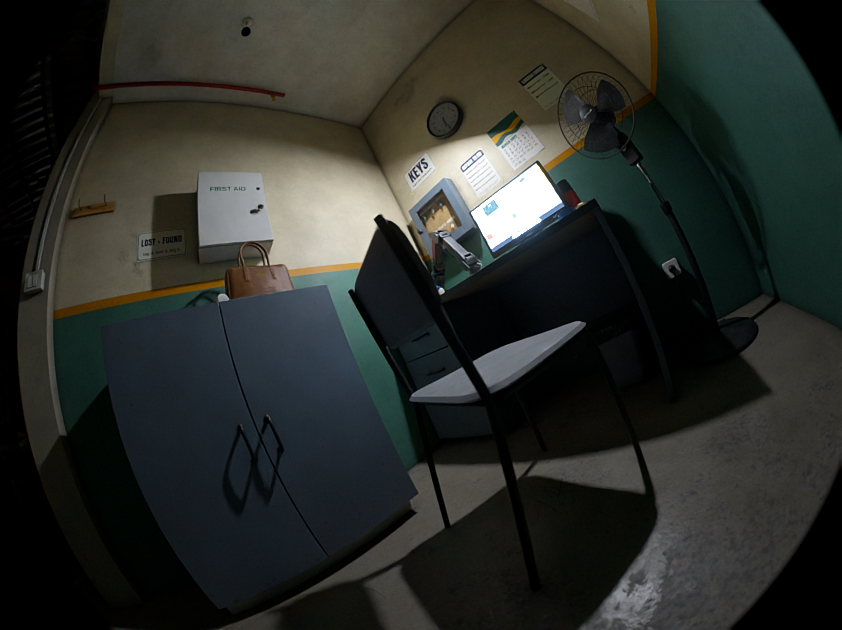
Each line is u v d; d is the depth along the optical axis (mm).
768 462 142
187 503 372
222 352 621
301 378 752
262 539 446
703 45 222
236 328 676
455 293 1143
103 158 624
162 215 873
